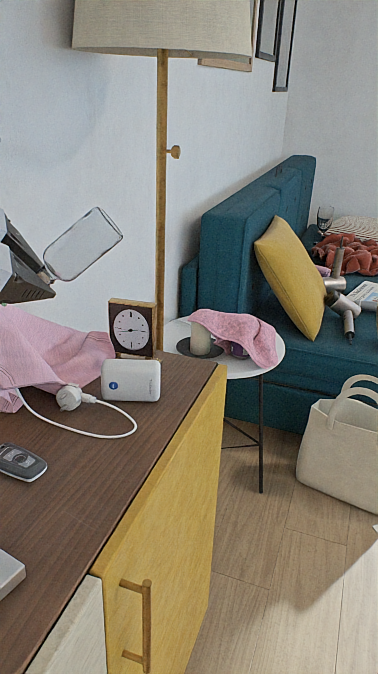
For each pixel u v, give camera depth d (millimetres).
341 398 1595
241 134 2310
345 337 1864
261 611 1342
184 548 842
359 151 3198
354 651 1256
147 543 635
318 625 1314
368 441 1588
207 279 1783
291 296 1790
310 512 1662
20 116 885
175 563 800
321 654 1247
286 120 3266
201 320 1388
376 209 3304
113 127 1198
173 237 1717
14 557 524
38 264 491
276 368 1834
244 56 1007
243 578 1430
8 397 733
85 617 485
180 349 1447
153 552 668
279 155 3309
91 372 852
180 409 773
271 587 1408
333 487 1696
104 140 1170
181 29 807
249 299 1919
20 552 530
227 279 1753
